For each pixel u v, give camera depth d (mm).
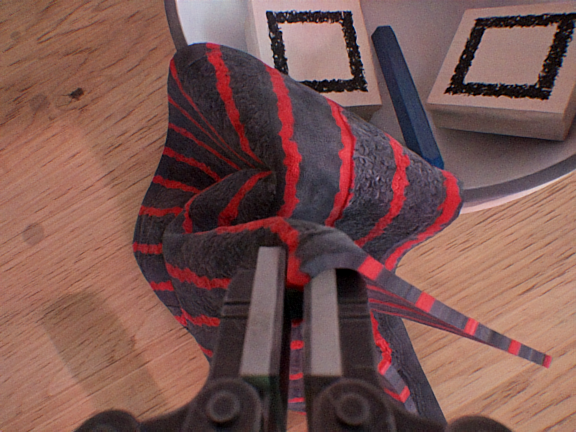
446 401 218
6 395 236
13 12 282
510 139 222
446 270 230
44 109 267
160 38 269
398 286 100
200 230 180
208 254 129
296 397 182
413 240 182
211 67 168
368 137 153
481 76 208
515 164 208
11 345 241
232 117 161
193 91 172
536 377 217
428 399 215
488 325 223
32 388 236
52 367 237
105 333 238
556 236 229
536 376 217
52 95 268
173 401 229
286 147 144
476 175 214
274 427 79
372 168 150
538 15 203
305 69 213
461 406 217
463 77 214
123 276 243
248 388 70
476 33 219
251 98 157
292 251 94
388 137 157
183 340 234
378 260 203
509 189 159
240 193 163
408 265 232
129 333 237
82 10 278
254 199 157
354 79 218
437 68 243
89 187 255
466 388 219
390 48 225
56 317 242
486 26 217
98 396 232
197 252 133
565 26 193
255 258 117
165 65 266
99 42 273
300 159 144
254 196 157
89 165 258
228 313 90
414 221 164
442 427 67
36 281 247
